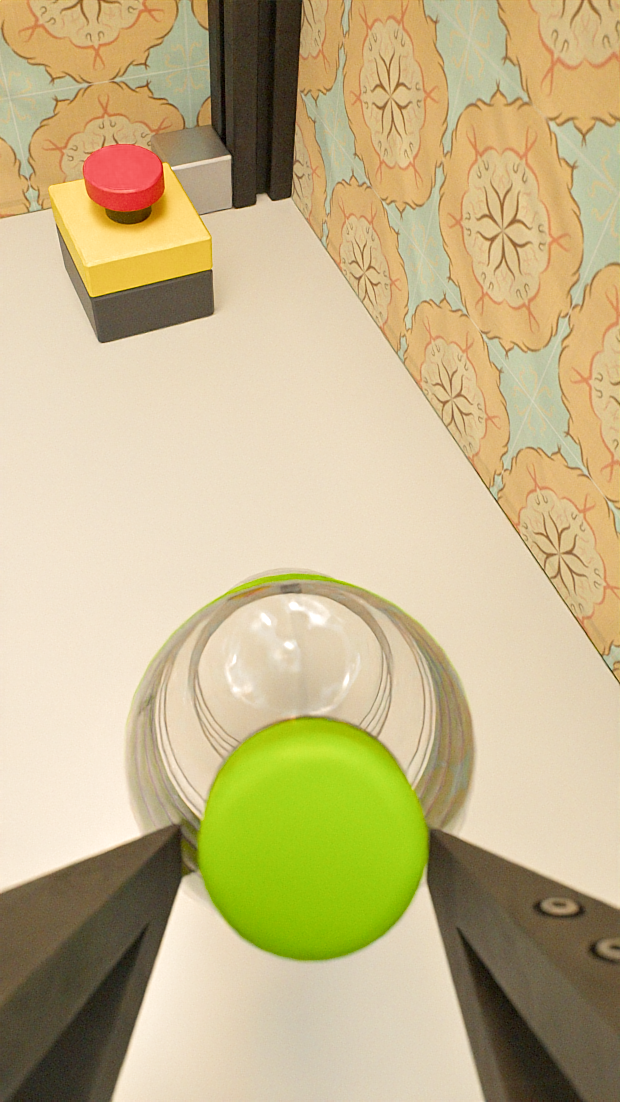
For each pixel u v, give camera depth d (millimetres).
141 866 115
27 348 468
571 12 286
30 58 457
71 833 337
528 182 335
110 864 114
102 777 349
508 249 361
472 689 383
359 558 414
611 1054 72
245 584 179
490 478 438
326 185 502
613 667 391
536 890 107
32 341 471
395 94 402
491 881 110
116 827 339
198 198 527
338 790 105
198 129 525
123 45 472
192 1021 306
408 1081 302
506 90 329
